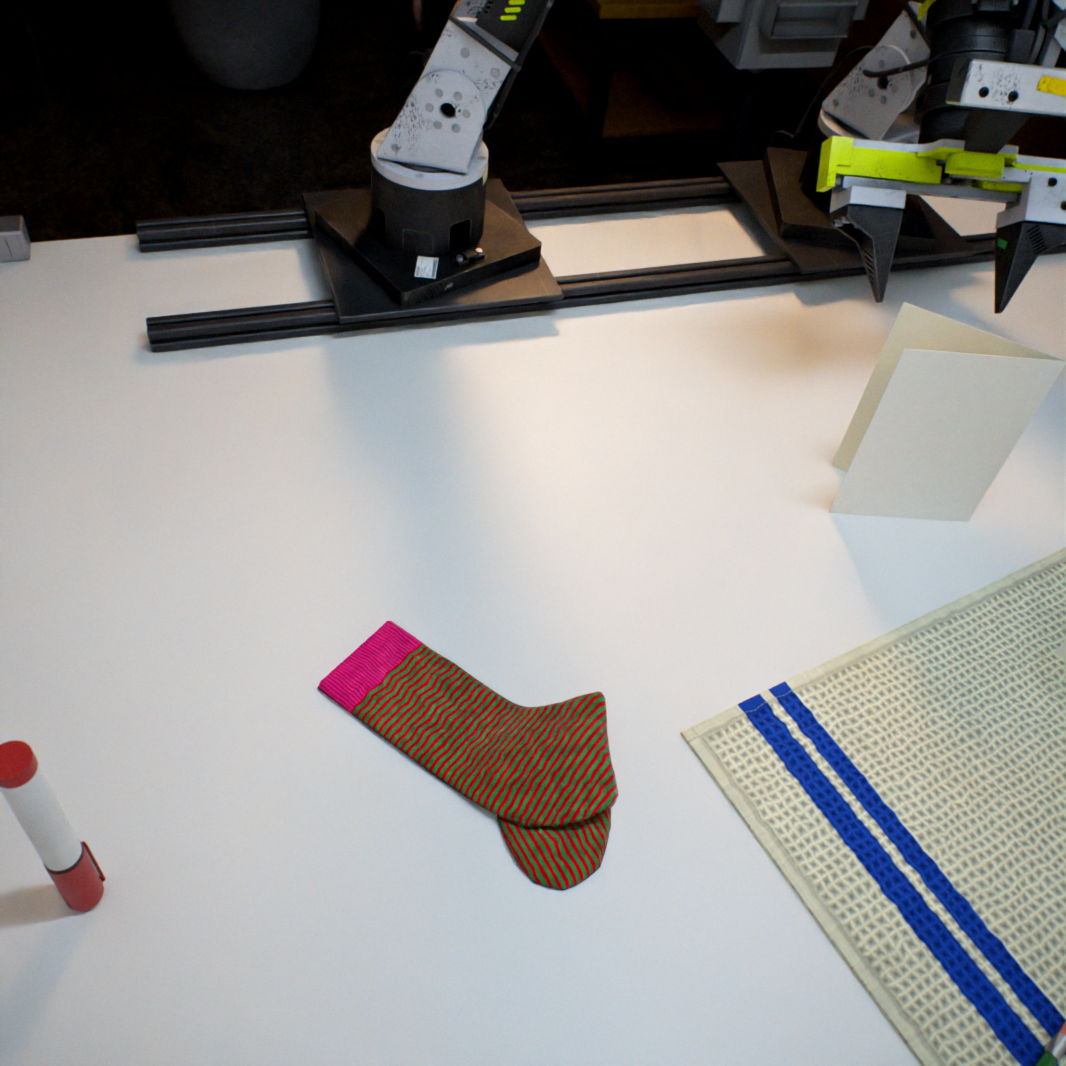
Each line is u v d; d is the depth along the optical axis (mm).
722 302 897
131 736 560
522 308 853
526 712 581
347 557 661
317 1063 460
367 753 567
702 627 650
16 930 486
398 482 711
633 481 734
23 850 512
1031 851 563
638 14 2064
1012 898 543
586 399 790
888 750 598
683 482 738
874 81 863
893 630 660
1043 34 655
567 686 610
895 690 628
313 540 668
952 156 662
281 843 528
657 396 801
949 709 622
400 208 799
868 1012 499
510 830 538
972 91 593
